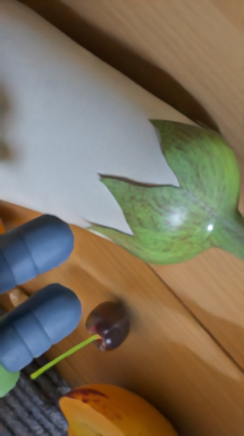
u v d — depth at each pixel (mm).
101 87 194
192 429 342
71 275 344
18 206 344
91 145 187
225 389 295
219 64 194
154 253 190
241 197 218
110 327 306
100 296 334
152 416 334
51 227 148
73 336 388
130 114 189
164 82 214
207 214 184
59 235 148
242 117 199
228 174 188
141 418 328
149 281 291
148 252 191
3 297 438
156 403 357
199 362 299
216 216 186
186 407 333
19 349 145
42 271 149
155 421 331
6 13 203
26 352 146
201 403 319
